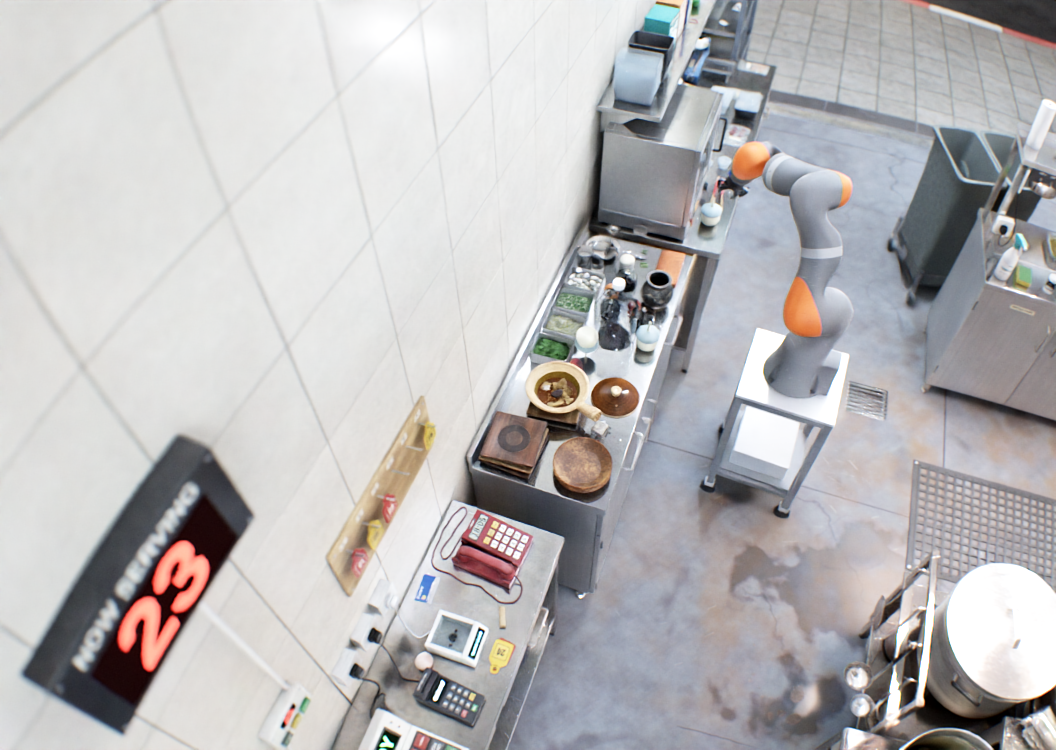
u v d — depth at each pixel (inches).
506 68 73.28
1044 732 75.56
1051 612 83.80
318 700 70.52
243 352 44.84
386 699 79.72
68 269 30.54
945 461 137.25
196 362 40.89
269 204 43.33
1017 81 230.85
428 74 57.94
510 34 71.81
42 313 29.68
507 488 99.07
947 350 135.21
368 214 54.86
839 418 143.77
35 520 31.72
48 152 27.53
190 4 32.61
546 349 108.43
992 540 126.50
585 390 100.58
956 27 253.84
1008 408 144.79
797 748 106.02
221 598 49.52
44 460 31.69
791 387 108.73
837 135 204.45
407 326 67.09
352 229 53.23
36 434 30.88
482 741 76.99
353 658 72.82
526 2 73.47
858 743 88.54
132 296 34.90
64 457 32.96
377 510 70.98
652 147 114.26
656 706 110.58
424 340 71.86
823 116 210.27
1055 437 139.99
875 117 210.65
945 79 227.11
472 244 77.44
